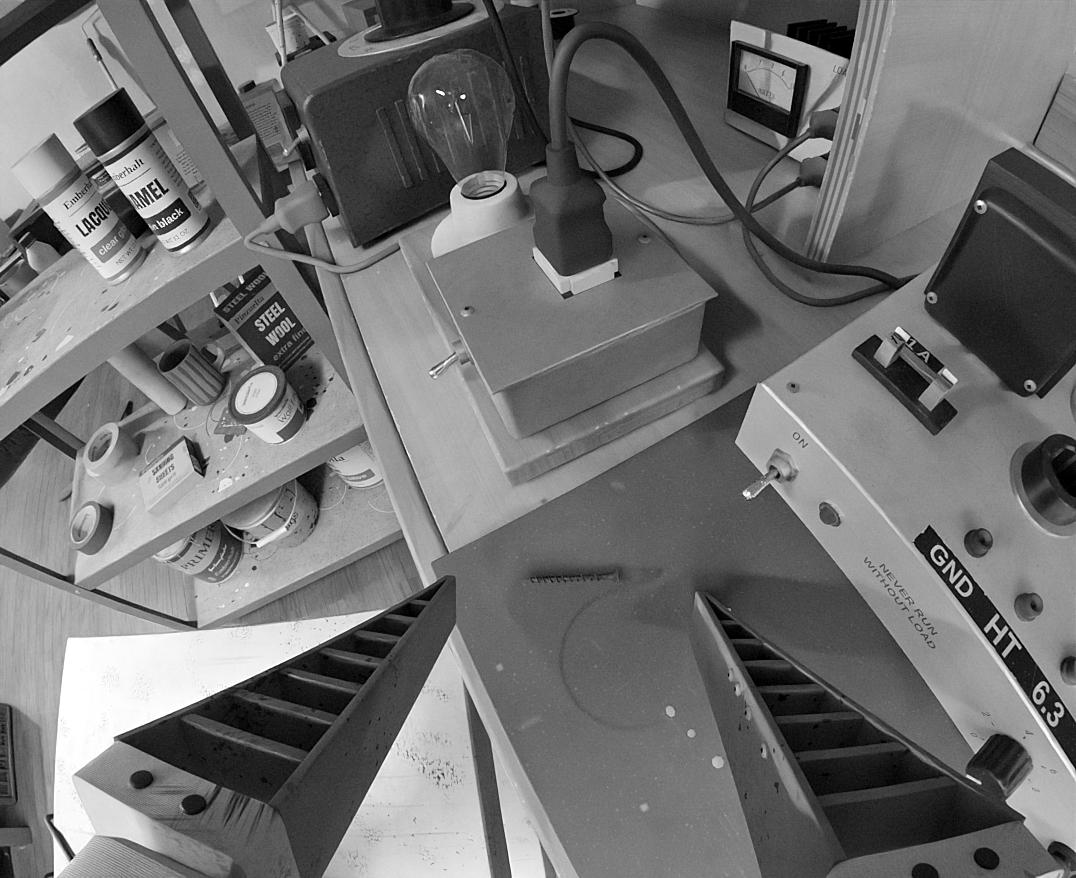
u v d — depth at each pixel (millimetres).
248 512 960
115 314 463
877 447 155
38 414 811
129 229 548
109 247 469
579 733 172
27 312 563
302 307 581
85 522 786
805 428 166
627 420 226
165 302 484
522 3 504
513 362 191
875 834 61
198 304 2016
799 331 256
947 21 149
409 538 234
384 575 1171
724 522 207
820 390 172
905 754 71
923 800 59
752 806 84
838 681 160
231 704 91
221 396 903
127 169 391
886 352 162
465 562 220
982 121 224
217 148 396
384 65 269
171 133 522
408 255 319
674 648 183
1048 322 121
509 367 190
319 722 88
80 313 495
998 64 185
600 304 200
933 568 128
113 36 1496
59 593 1306
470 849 212
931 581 128
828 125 251
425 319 313
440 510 239
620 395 229
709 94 434
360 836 222
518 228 238
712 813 145
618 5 677
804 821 62
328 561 1086
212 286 502
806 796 64
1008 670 104
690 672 177
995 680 108
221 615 1052
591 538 215
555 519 223
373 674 107
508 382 187
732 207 211
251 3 1716
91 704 283
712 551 201
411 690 129
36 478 1653
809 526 189
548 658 191
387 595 1142
